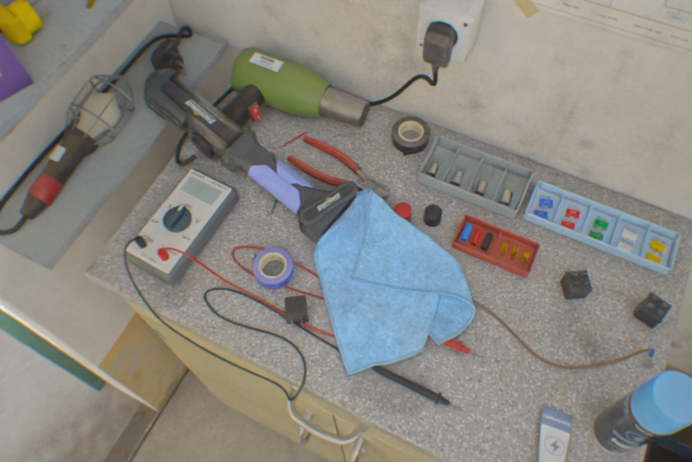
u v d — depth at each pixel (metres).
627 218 0.827
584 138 0.810
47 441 1.569
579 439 0.698
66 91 0.874
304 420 0.816
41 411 1.607
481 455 0.693
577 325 0.765
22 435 1.578
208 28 1.009
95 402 1.614
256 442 1.552
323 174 0.873
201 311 0.790
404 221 0.818
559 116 0.799
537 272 0.803
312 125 0.935
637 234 0.823
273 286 0.790
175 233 0.811
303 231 0.827
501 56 0.763
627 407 0.605
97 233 1.065
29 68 0.684
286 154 0.910
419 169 0.861
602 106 0.752
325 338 0.767
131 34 0.953
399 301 0.777
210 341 0.786
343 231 0.838
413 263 0.808
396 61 0.861
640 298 0.780
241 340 0.769
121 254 0.835
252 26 0.950
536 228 0.835
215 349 0.913
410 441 0.704
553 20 0.685
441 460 0.704
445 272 0.786
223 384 1.212
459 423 0.711
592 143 0.811
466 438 0.703
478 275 0.803
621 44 0.669
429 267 0.799
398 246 0.820
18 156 0.839
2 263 0.887
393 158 0.900
